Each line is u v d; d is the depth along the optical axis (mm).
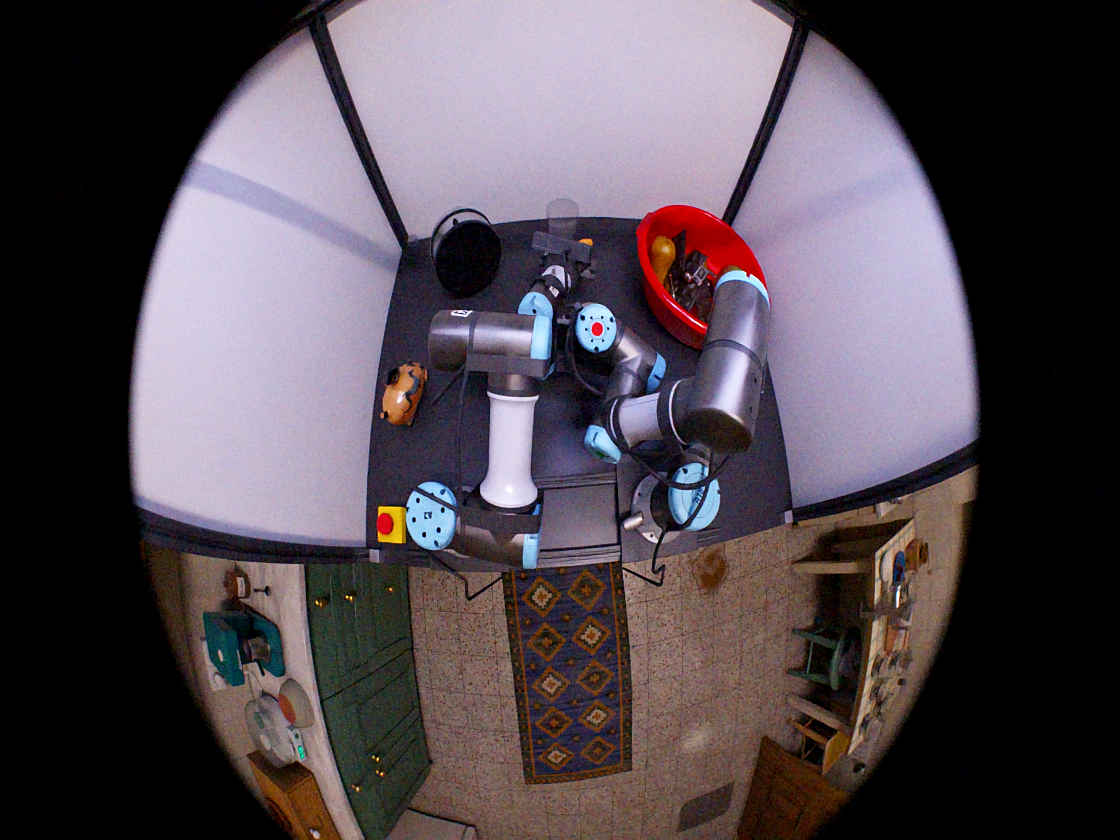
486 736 1218
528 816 1055
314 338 475
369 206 626
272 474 353
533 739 1214
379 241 709
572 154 671
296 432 425
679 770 1113
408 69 383
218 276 199
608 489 668
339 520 543
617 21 335
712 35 309
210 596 425
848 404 431
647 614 1385
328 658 666
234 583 511
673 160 664
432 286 815
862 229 297
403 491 672
